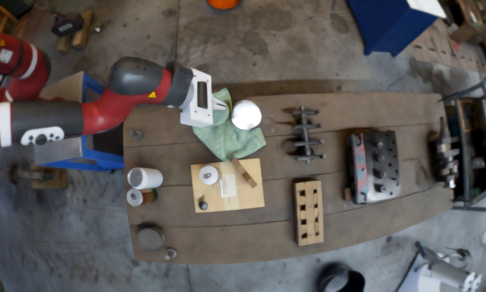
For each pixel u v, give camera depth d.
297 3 1.840
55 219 1.548
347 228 0.777
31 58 0.415
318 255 1.499
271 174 0.817
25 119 0.302
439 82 1.714
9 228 1.507
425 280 1.209
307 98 0.860
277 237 0.780
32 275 1.421
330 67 1.730
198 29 1.800
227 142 0.820
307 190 0.762
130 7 1.873
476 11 1.384
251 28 1.794
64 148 0.809
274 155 0.828
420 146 0.821
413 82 1.711
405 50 1.767
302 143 0.770
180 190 0.812
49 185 1.352
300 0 1.847
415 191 0.790
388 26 1.301
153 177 0.722
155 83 0.460
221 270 1.495
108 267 1.487
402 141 0.827
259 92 1.701
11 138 0.280
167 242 0.780
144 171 0.671
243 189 0.806
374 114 0.847
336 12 1.826
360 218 0.782
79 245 1.514
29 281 1.400
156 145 0.840
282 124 0.845
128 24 1.835
